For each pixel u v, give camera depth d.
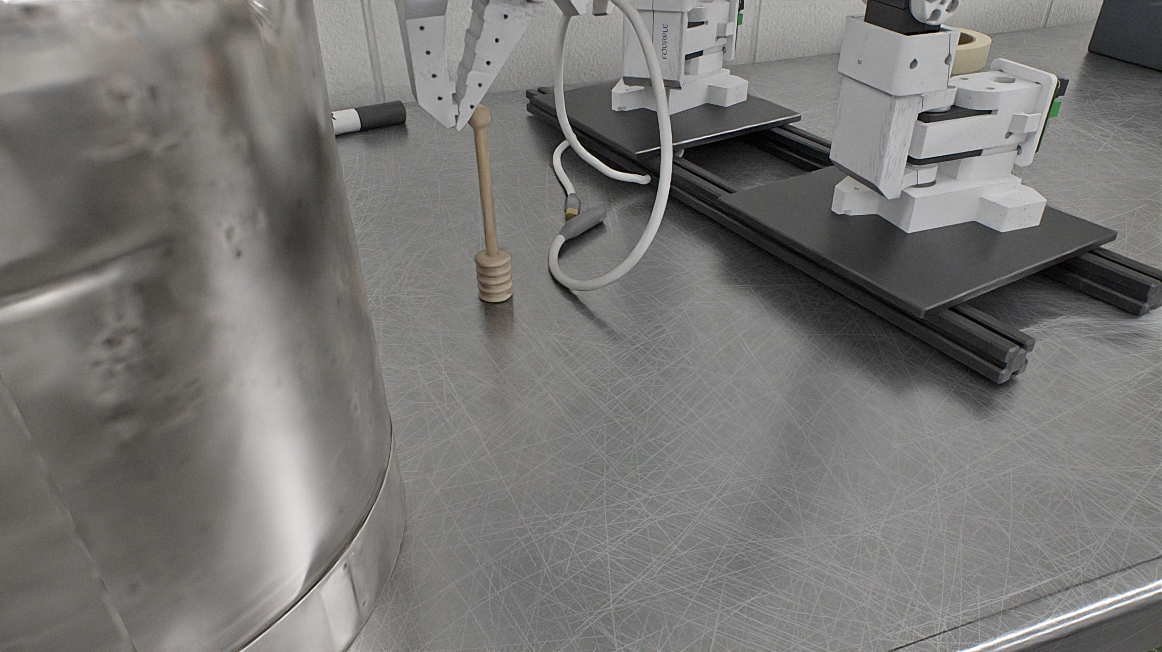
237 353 0.197
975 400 0.377
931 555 0.300
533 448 0.352
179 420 0.188
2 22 0.140
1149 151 0.638
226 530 0.209
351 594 0.264
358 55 0.753
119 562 0.191
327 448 0.238
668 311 0.446
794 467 0.340
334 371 0.236
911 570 0.294
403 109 0.708
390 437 0.300
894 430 0.359
